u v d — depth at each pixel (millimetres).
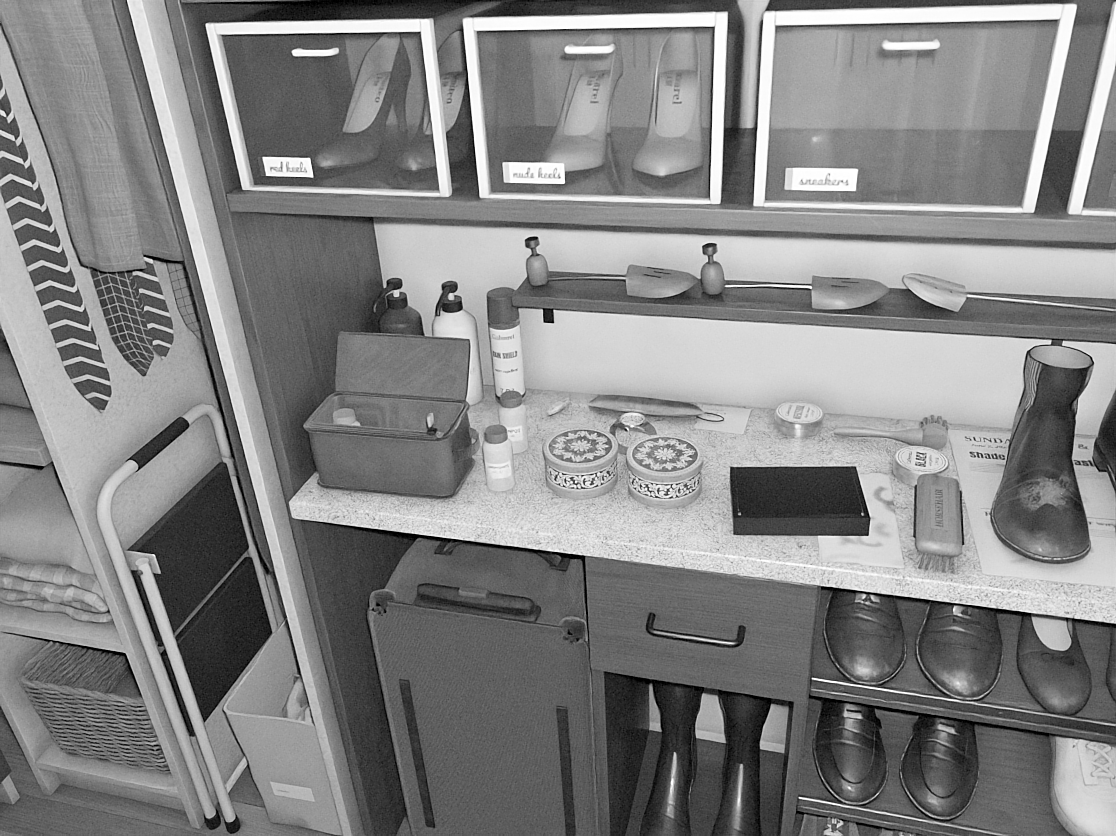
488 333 1559
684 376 1503
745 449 1387
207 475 1755
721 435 1425
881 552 1160
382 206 1083
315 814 1810
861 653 1279
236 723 1703
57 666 1938
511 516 1270
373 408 1388
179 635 1713
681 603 1236
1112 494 1242
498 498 1309
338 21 1005
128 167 1242
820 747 1445
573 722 1482
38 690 1793
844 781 1394
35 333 1362
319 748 1686
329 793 1757
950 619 1284
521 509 1283
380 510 1298
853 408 1453
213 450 1799
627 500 1289
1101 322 1210
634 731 1717
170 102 1086
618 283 1412
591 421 1481
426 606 1445
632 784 1751
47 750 1925
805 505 1206
